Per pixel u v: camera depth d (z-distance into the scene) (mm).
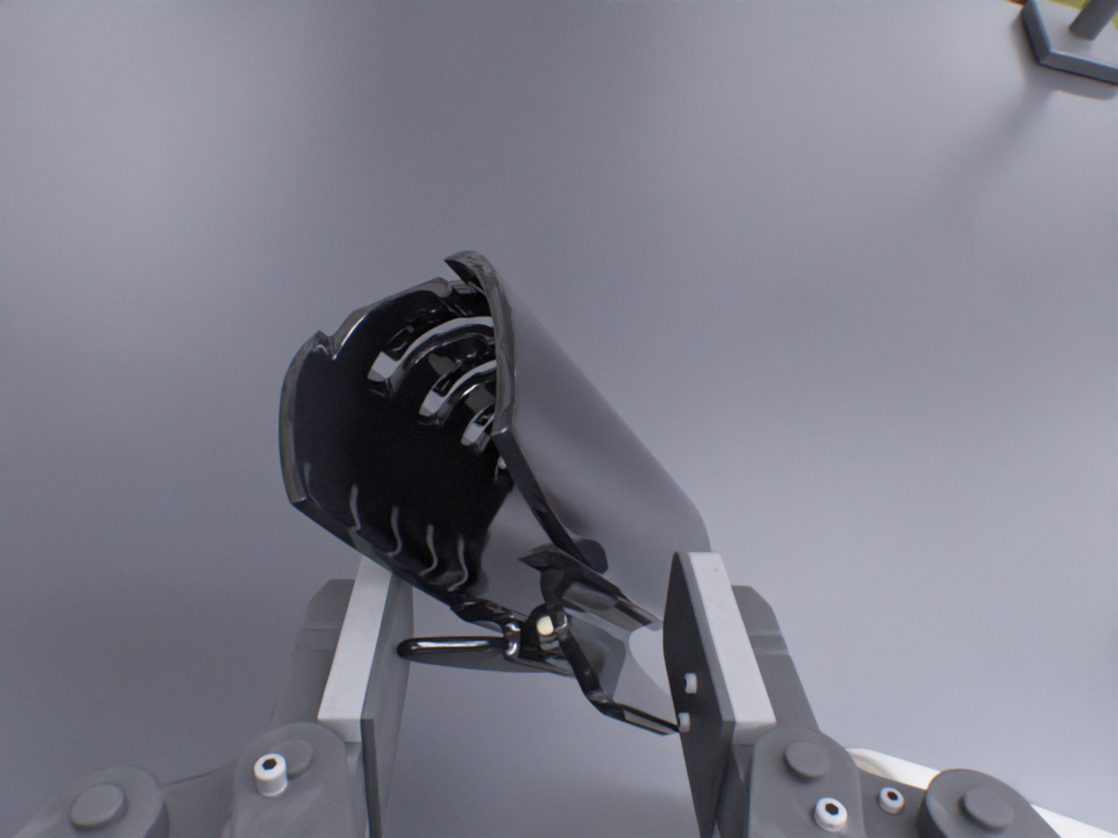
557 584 121
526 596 162
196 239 342
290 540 285
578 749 268
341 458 118
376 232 363
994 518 346
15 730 241
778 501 331
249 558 279
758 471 336
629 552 137
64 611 260
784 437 347
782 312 384
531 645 132
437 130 402
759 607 129
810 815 91
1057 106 518
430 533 136
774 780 95
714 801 110
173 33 402
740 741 105
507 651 128
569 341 352
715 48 481
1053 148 494
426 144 396
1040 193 469
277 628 270
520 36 452
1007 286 423
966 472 356
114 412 297
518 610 151
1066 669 316
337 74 409
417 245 363
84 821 85
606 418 135
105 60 385
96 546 272
